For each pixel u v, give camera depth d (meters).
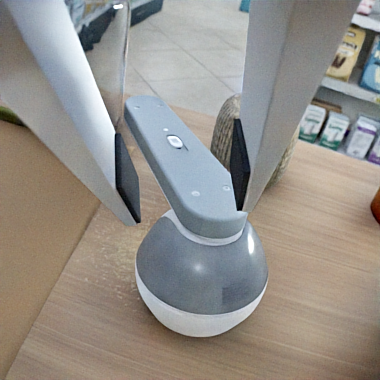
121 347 0.200
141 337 0.207
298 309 0.240
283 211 0.316
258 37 0.071
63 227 0.260
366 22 1.349
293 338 0.222
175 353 0.203
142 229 0.273
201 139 0.382
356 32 1.373
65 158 0.080
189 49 3.159
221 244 0.180
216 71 2.847
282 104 0.070
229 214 0.173
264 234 0.290
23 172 0.298
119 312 0.217
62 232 0.257
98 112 0.090
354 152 1.649
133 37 3.198
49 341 0.194
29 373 0.177
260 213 0.309
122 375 0.188
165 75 2.624
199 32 3.633
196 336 0.200
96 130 0.087
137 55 2.857
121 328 0.209
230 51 3.305
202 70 2.814
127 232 0.268
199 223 0.172
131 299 0.226
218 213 0.172
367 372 0.208
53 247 0.245
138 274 0.196
